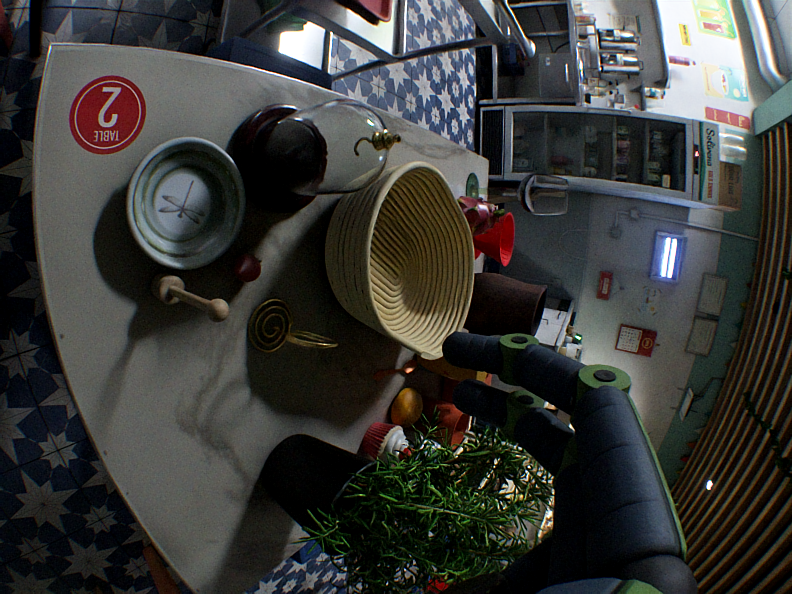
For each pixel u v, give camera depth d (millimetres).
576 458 77
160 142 176
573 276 2788
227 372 267
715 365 2097
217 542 264
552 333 1981
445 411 570
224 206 226
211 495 259
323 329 367
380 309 442
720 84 1475
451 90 1958
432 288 523
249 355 286
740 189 1382
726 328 1991
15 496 358
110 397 174
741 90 1359
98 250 157
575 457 77
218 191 220
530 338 112
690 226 2050
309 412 369
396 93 1488
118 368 180
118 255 170
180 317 222
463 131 2215
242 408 286
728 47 1264
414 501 239
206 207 216
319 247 338
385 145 207
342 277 310
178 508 226
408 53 727
